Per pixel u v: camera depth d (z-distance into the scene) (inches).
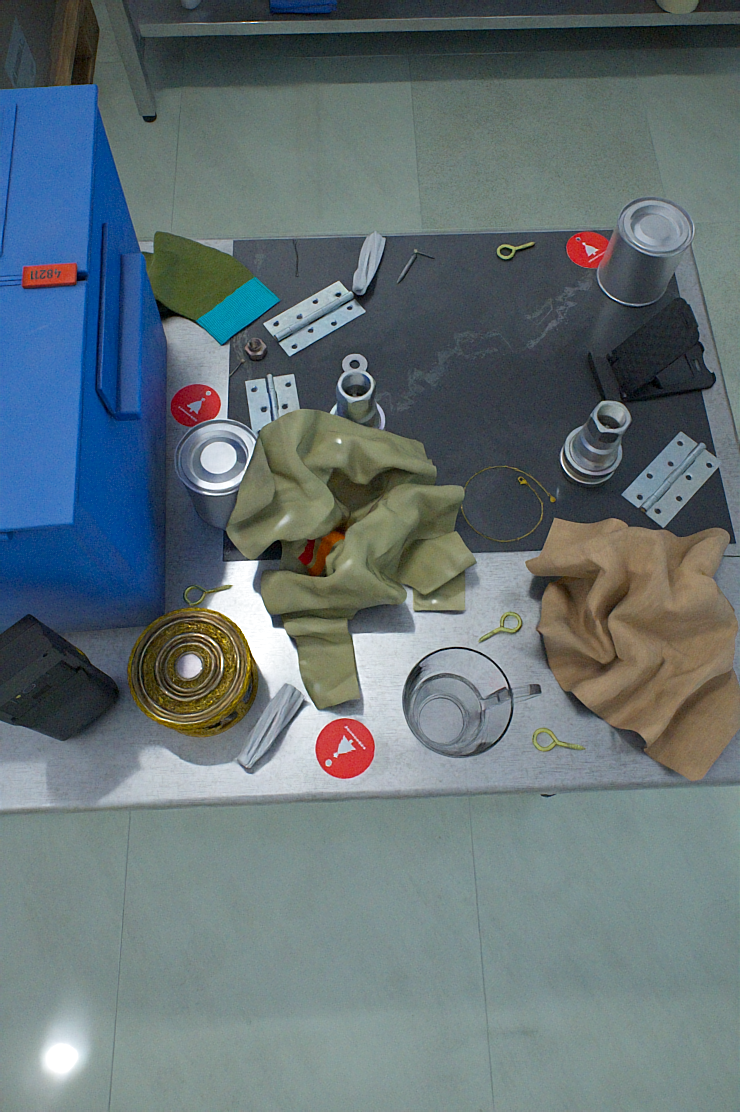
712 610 24.88
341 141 77.42
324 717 26.15
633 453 29.80
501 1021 49.63
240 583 27.87
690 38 83.14
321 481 25.82
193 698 23.83
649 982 50.47
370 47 82.38
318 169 76.04
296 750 25.74
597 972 50.67
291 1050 48.99
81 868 52.81
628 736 25.97
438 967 50.73
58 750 25.70
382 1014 49.74
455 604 27.26
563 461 29.13
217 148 76.99
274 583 26.17
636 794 54.75
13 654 19.80
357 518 28.25
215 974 50.52
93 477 19.13
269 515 25.36
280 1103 47.96
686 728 25.51
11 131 21.56
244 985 50.30
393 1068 48.66
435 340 31.66
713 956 51.04
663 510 28.85
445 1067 48.70
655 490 29.15
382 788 25.32
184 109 78.92
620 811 54.33
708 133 78.07
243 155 76.67
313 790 25.28
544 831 53.82
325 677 26.05
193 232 73.08
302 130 77.94
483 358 31.35
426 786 25.35
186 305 32.16
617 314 32.18
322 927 51.56
